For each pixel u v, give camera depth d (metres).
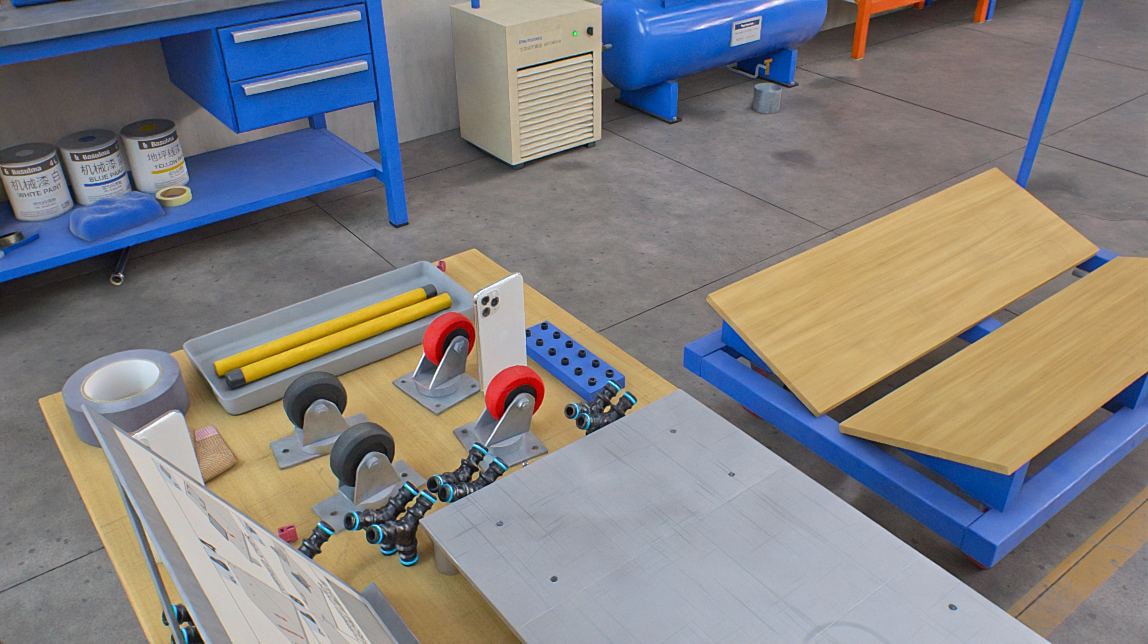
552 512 0.844
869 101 4.253
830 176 3.552
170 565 0.475
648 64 3.804
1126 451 1.892
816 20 4.314
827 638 0.725
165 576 0.854
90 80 3.057
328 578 0.756
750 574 0.781
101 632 1.784
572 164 3.670
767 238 3.128
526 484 0.876
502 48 3.364
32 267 2.655
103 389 1.057
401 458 0.989
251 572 0.584
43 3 2.448
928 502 1.718
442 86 3.882
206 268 2.986
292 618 0.575
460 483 0.873
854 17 5.361
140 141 2.949
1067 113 4.102
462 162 3.696
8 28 2.249
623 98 4.245
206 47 2.669
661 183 3.511
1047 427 1.679
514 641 0.790
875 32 5.202
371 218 3.281
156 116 3.233
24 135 3.007
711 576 0.779
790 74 4.407
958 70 4.622
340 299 1.235
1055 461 1.807
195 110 3.306
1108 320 2.073
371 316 1.198
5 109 2.943
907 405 1.890
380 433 0.899
